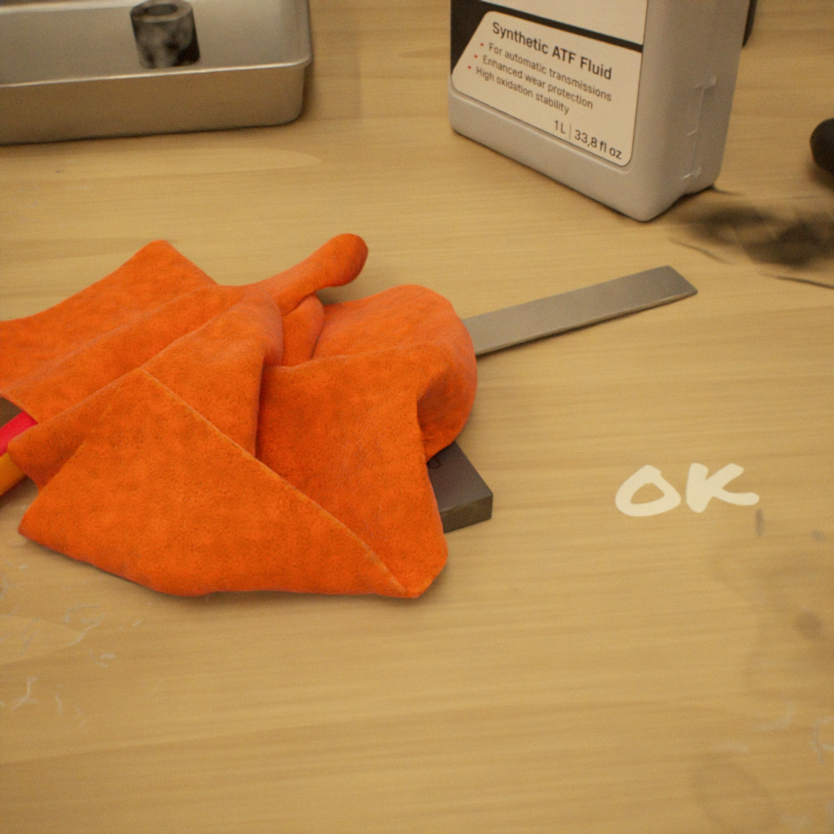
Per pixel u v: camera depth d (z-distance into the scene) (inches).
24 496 15.30
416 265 19.32
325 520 13.25
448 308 16.68
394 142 22.72
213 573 13.34
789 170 21.47
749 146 22.22
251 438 13.92
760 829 11.38
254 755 12.18
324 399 14.45
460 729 12.36
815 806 11.55
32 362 16.98
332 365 14.46
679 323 17.87
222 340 14.51
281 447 14.76
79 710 12.68
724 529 14.50
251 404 13.89
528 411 16.36
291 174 21.84
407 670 12.97
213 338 14.57
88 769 12.11
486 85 21.33
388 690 12.77
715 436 15.85
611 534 14.49
